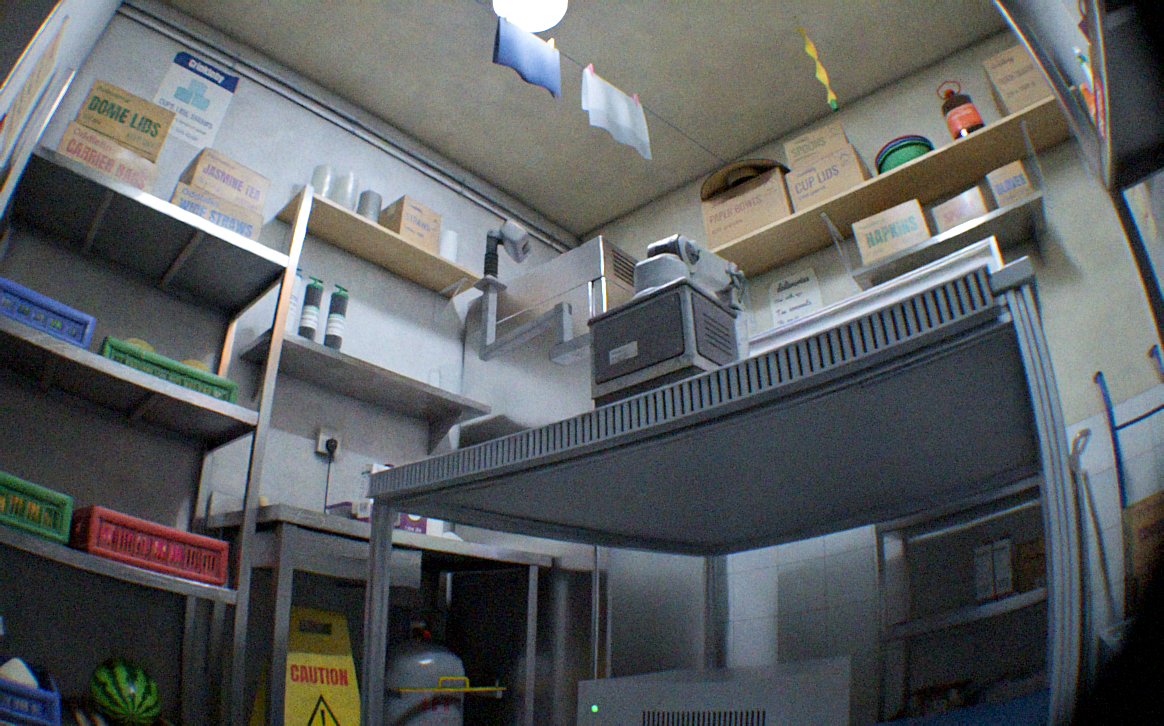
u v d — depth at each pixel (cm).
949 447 97.2
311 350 199.8
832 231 241.5
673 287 98.1
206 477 182.8
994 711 89.6
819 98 261.1
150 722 117.7
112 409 169.7
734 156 302.8
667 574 203.5
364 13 237.5
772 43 237.6
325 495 209.9
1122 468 123.9
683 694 90.0
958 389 71.2
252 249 172.4
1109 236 148.0
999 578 125.8
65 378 149.5
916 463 105.8
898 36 220.1
